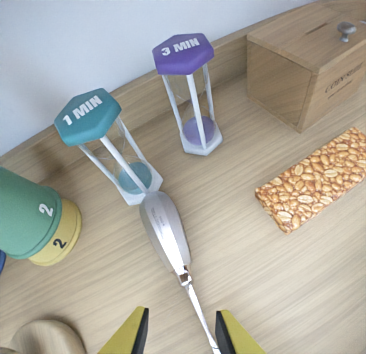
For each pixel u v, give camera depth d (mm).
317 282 149
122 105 239
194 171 220
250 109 245
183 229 182
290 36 177
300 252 162
